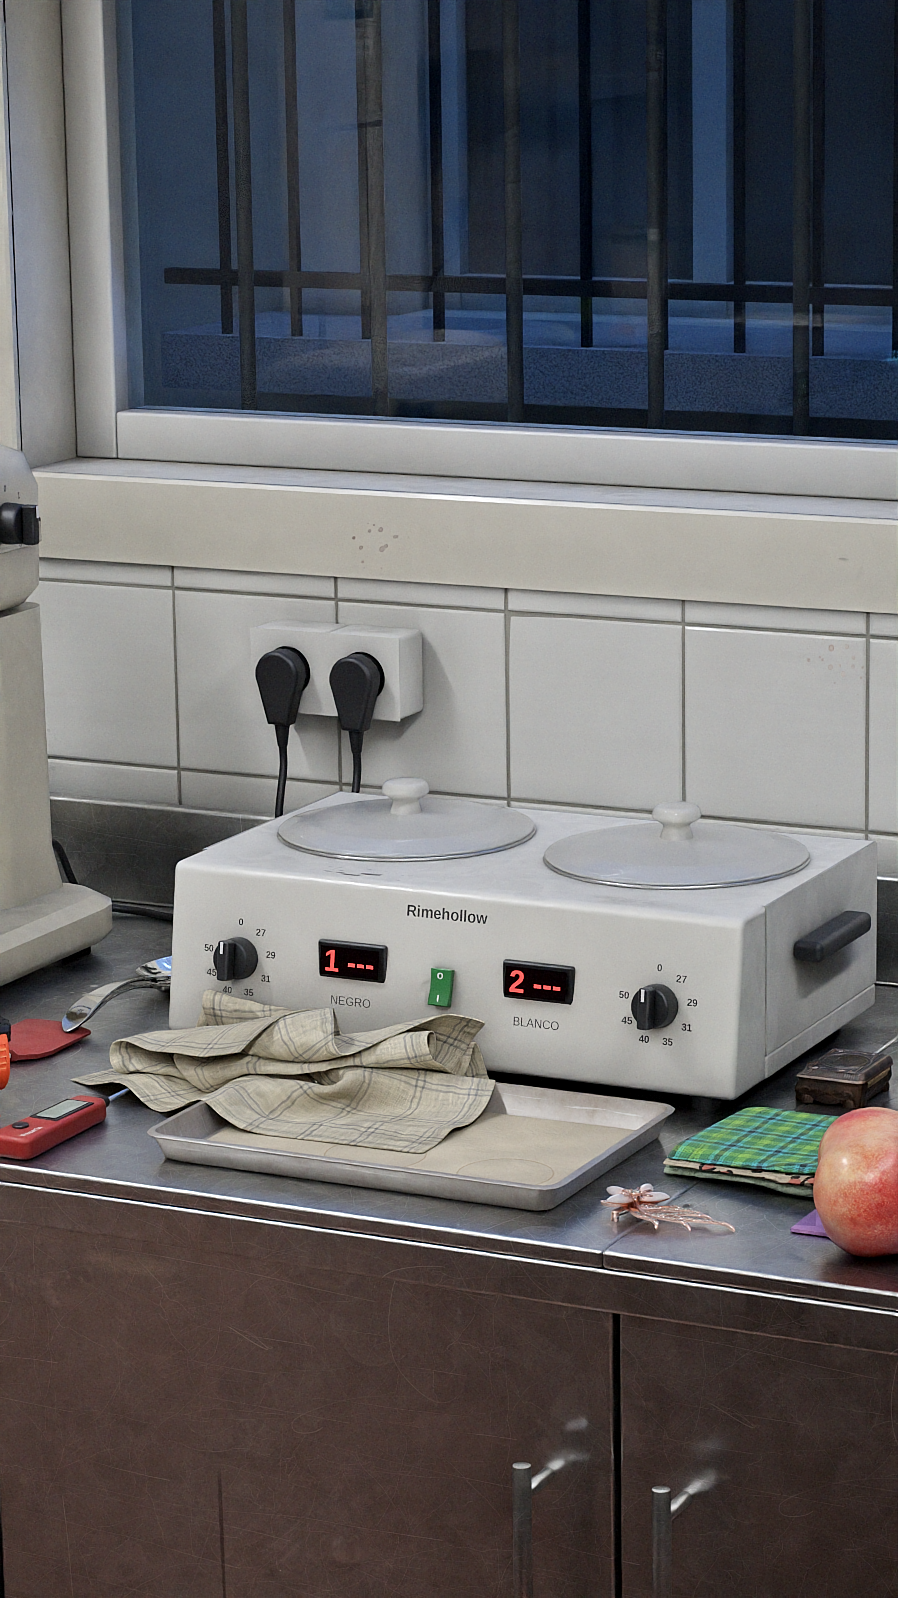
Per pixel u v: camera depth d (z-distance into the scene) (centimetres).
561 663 319.4
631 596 315.5
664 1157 268.7
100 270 340.6
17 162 333.6
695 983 276.8
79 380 343.6
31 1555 277.6
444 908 284.9
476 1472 260.3
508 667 321.7
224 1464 268.9
